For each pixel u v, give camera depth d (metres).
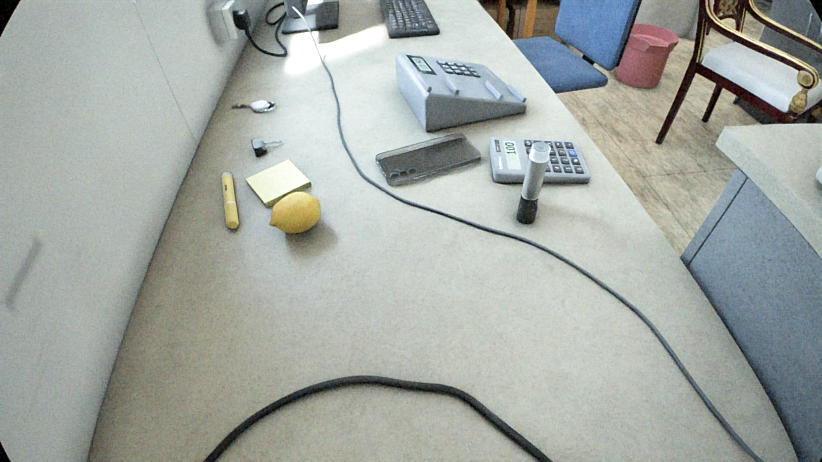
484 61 0.891
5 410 0.254
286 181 0.602
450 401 0.379
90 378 0.373
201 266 0.506
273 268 0.499
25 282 0.306
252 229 0.549
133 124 0.506
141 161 0.520
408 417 0.370
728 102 2.201
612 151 1.870
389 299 0.461
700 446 0.334
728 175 1.731
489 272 0.483
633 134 1.966
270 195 0.581
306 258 0.509
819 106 1.444
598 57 1.463
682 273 0.470
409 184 0.602
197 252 0.523
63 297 0.353
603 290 0.459
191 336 0.435
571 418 0.362
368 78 0.851
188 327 0.444
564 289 0.462
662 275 0.469
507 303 0.452
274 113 0.766
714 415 0.352
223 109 0.789
